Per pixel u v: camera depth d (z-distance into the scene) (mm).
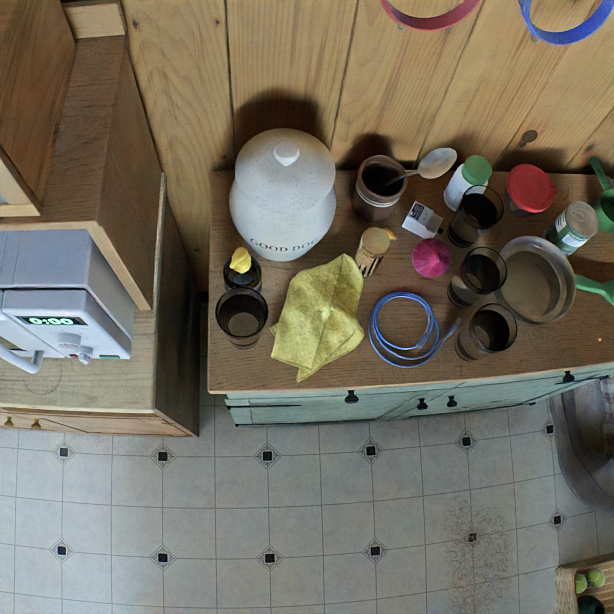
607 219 975
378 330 916
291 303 916
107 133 627
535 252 941
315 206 812
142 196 854
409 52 784
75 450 1608
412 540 1511
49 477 1566
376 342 911
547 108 900
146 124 885
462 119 939
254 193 793
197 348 1650
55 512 1518
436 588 1439
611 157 1044
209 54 784
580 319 931
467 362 897
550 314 890
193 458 1615
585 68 793
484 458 1621
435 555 1487
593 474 1433
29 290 638
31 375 864
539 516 1528
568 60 779
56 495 1542
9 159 493
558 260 928
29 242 663
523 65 799
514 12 695
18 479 1555
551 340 914
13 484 1547
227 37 773
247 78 837
